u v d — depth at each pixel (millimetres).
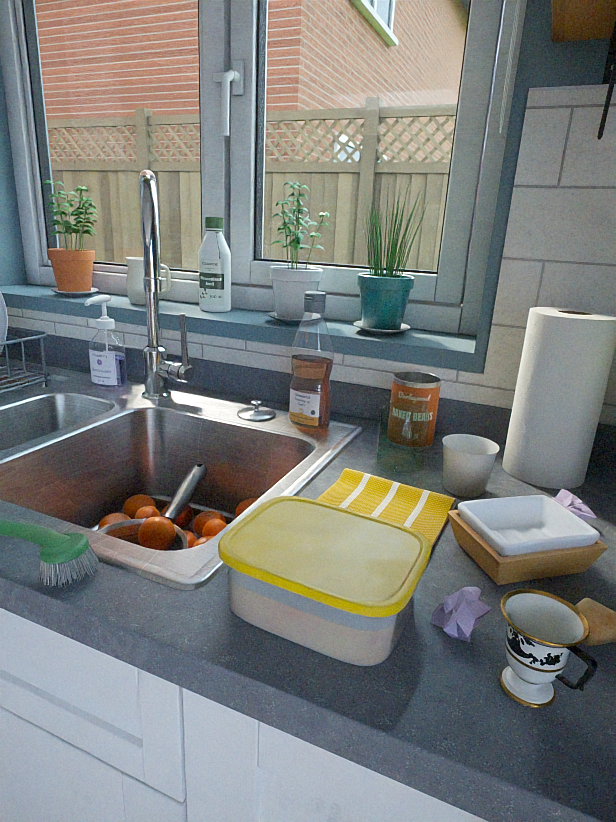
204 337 1064
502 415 864
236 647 426
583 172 736
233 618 457
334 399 977
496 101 897
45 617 483
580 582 530
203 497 967
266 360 1022
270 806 474
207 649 423
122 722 531
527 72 737
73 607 462
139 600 473
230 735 455
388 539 475
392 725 365
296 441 865
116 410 935
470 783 342
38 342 1246
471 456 665
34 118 1315
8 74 1284
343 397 969
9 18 1239
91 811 604
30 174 1352
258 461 903
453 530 581
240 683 403
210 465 945
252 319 1079
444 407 899
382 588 409
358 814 432
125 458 942
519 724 371
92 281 1357
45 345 1240
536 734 364
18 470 748
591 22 644
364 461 784
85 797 584
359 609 389
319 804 448
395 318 962
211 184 1150
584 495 713
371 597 398
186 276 1257
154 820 540
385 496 669
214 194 1154
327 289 1122
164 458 982
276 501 528
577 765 344
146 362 983
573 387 682
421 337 980
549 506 585
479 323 854
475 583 520
